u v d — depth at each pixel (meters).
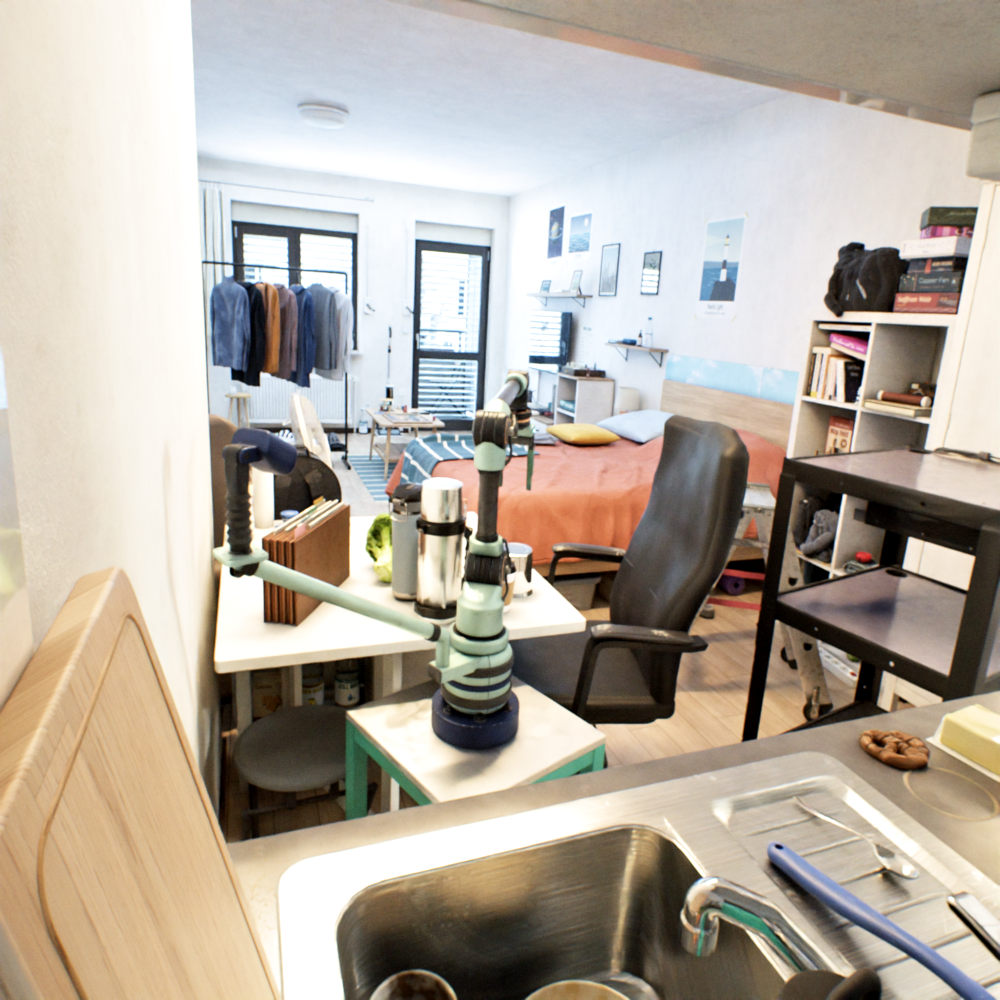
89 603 0.334
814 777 0.813
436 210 7.709
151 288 0.870
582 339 6.354
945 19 0.297
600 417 5.826
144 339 0.796
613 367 5.836
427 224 7.814
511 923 0.685
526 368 7.652
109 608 0.344
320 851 0.658
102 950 0.237
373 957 0.633
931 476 1.807
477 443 1.256
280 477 2.366
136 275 0.751
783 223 3.955
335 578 1.666
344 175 7.294
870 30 0.312
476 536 1.309
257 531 2.052
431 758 1.263
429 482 1.501
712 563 1.651
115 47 0.665
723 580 3.892
